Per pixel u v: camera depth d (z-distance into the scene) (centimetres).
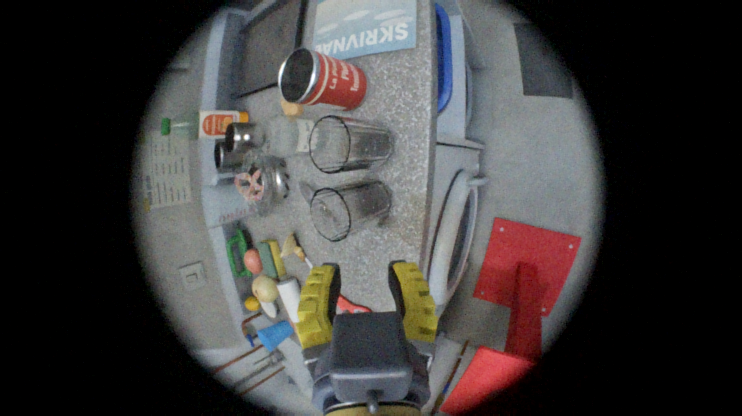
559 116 76.6
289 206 48.0
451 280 75.0
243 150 47.7
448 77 44.5
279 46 42.6
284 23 40.8
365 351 5.4
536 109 82.8
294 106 39.7
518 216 96.6
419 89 27.6
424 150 28.8
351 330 6.2
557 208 84.0
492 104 95.1
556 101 75.9
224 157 51.4
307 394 84.6
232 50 53.4
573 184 77.7
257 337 73.7
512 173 95.6
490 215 105.2
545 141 83.2
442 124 62.9
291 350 78.8
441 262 53.5
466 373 40.3
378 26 28.3
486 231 107.5
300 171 43.9
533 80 79.9
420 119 28.3
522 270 88.4
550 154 82.8
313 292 12.7
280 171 44.8
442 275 54.4
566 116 74.4
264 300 52.8
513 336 53.0
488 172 102.7
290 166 45.6
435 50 26.9
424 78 26.9
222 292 64.8
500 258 103.2
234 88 55.8
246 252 57.3
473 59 84.9
